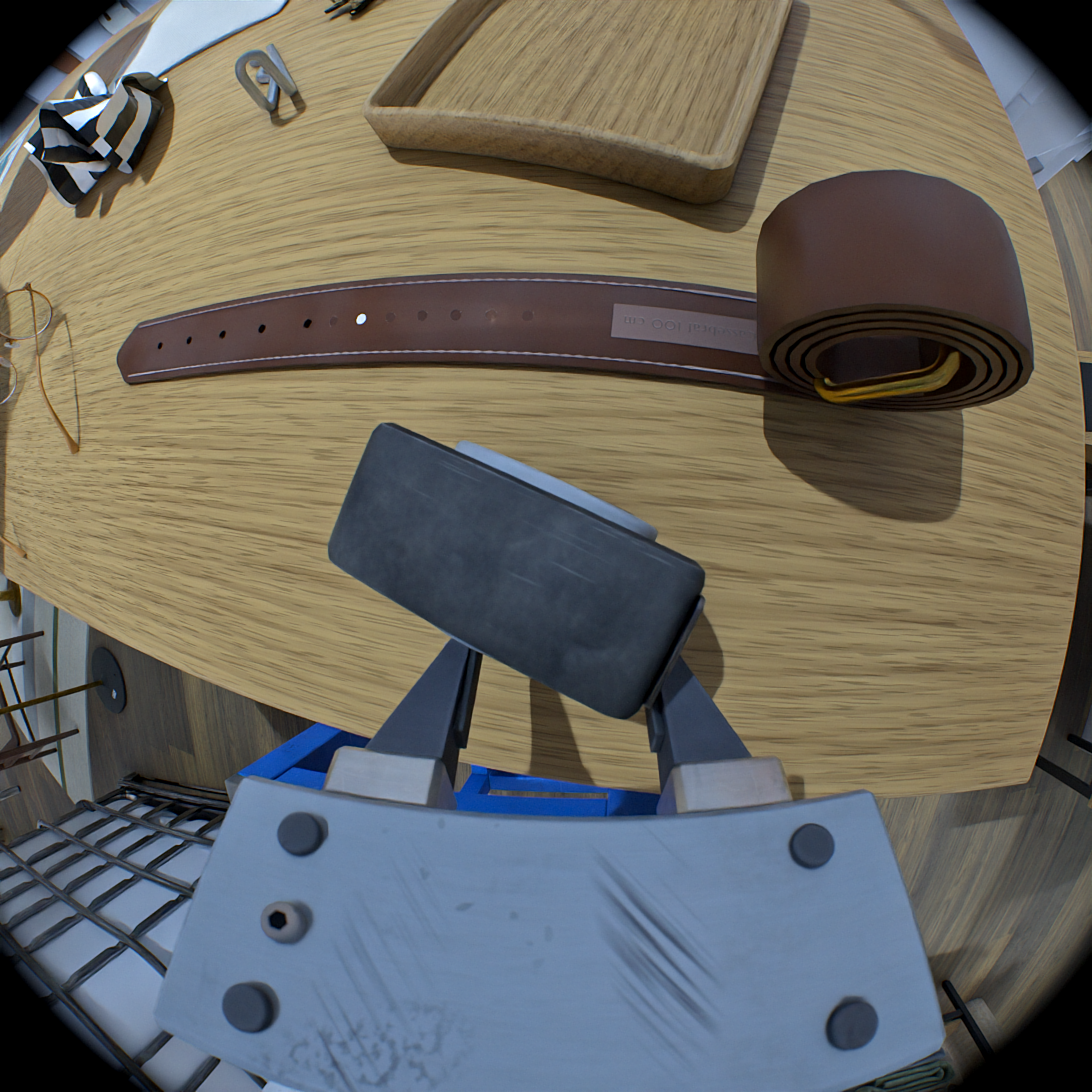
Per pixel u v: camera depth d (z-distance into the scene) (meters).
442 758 0.080
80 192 0.190
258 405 0.167
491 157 0.150
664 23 0.129
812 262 0.080
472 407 0.153
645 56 0.132
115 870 0.729
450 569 0.086
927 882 0.929
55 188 0.168
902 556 0.133
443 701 0.091
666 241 0.142
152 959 0.466
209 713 1.263
